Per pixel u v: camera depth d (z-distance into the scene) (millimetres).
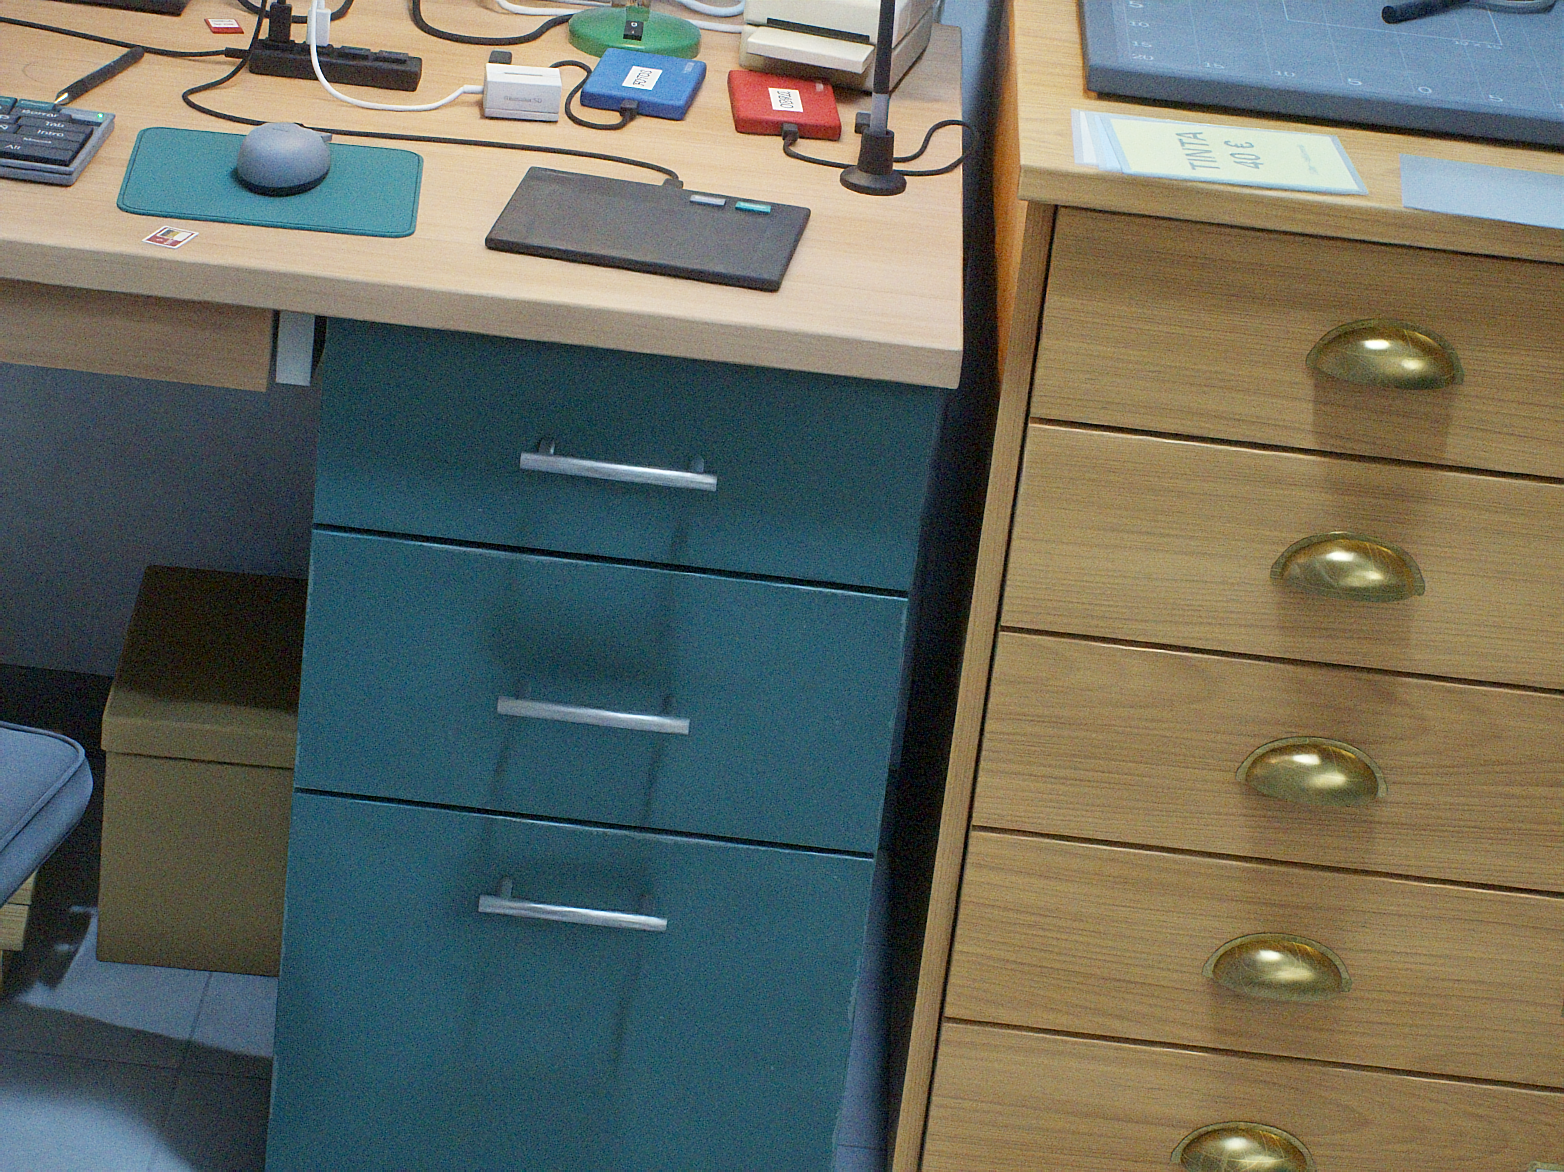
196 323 2938
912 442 2952
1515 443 2922
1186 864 3056
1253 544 2958
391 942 3119
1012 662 3000
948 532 3440
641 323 2894
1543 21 3182
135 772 3479
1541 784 3021
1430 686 2995
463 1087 3164
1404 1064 3112
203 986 3530
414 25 3404
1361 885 3057
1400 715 3004
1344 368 2882
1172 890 3064
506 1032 3145
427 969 3127
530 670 3030
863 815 3065
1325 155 2909
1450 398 2911
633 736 3047
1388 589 2942
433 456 2969
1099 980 3095
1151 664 2996
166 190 2993
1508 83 3030
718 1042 3142
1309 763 3001
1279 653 2989
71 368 2954
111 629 3825
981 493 3034
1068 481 2945
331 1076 3165
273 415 3739
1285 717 3008
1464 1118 3128
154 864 3512
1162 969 3090
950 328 2923
